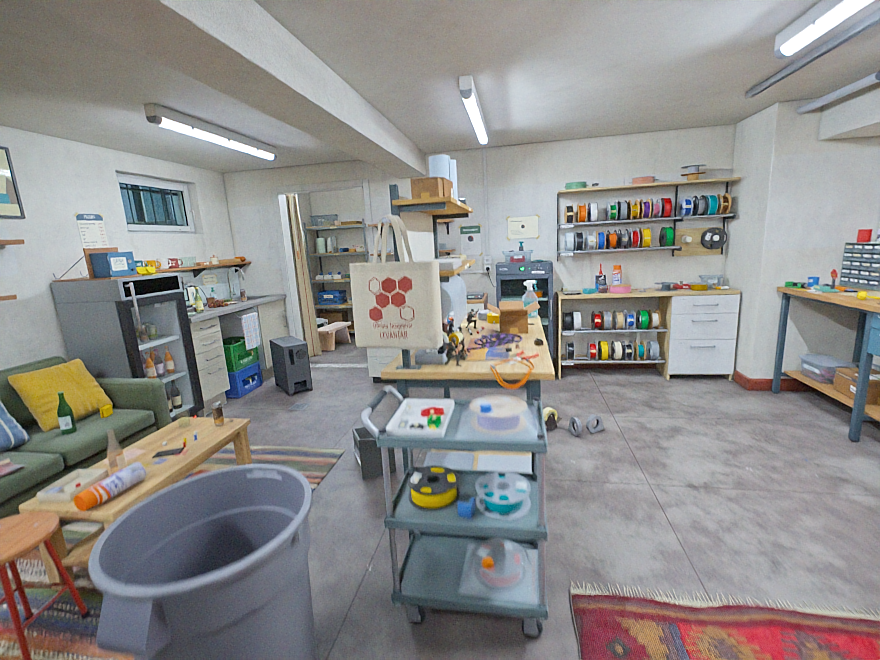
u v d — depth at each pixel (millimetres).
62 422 2416
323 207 6626
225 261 4560
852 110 2845
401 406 1631
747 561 1799
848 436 2738
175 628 971
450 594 1536
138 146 3413
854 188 3199
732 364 3838
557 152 4087
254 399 4090
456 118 3125
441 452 2394
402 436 1432
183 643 998
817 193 3248
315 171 4551
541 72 2330
